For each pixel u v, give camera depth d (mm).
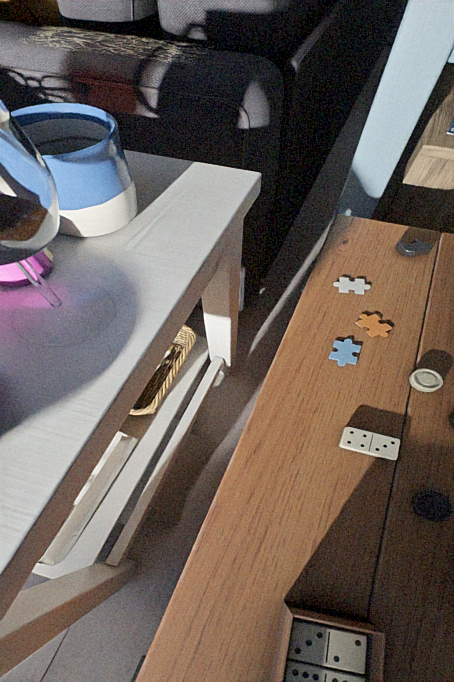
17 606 333
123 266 327
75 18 544
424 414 388
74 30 511
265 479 351
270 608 298
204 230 353
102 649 616
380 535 328
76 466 243
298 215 1198
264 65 473
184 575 310
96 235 343
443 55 414
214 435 810
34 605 346
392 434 376
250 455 363
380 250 515
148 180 393
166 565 680
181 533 708
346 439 365
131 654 613
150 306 304
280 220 868
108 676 598
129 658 610
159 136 508
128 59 467
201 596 302
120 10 530
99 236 347
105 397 261
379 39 1398
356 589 306
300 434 375
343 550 321
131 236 347
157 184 389
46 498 226
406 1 1738
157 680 275
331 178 1303
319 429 378
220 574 310
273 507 338
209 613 296
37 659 608
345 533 328
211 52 482
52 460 238
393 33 1844
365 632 273
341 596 303
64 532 552
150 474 712
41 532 231
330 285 480
